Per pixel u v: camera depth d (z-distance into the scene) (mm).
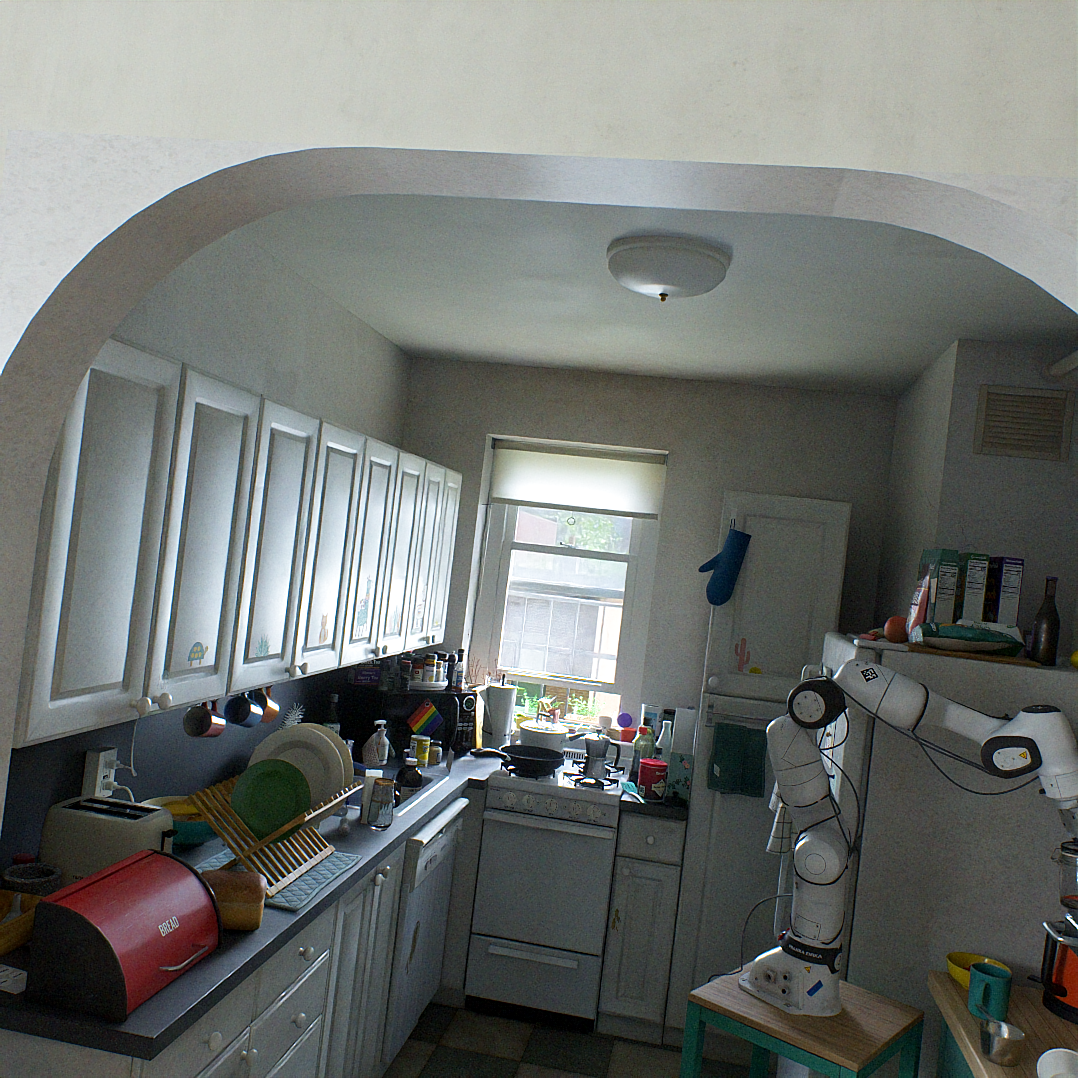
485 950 3879
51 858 2240
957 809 2509
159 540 2133
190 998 1853
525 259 2922
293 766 2537
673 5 919
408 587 3910
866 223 2327
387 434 4460
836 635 3050
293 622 2866
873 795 2544
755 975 2287
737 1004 2201
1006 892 2483
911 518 3691
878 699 2182
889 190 919
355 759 3955
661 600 4446
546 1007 3832
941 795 2516
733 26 909
